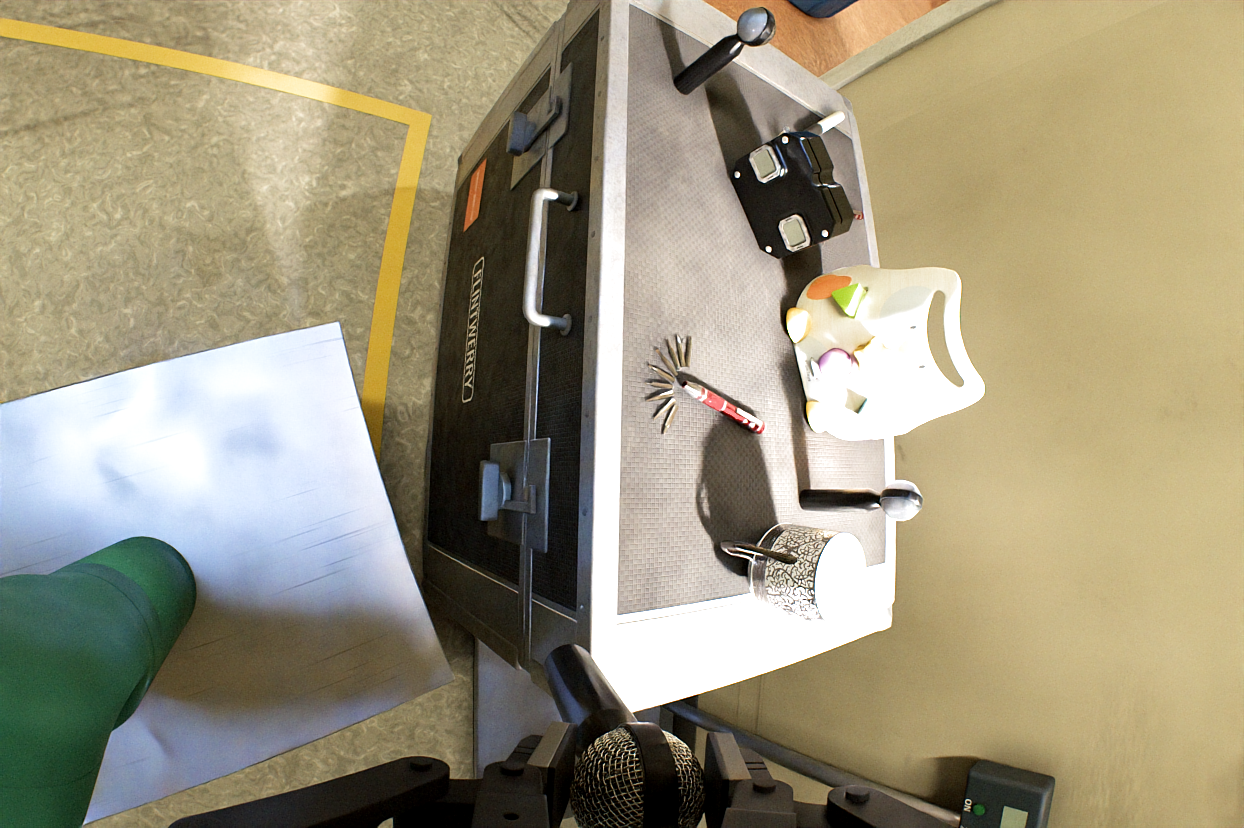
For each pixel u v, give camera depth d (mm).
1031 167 628
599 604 381
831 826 81
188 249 729
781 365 534
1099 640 481
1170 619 416
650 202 468
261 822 58
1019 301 640
